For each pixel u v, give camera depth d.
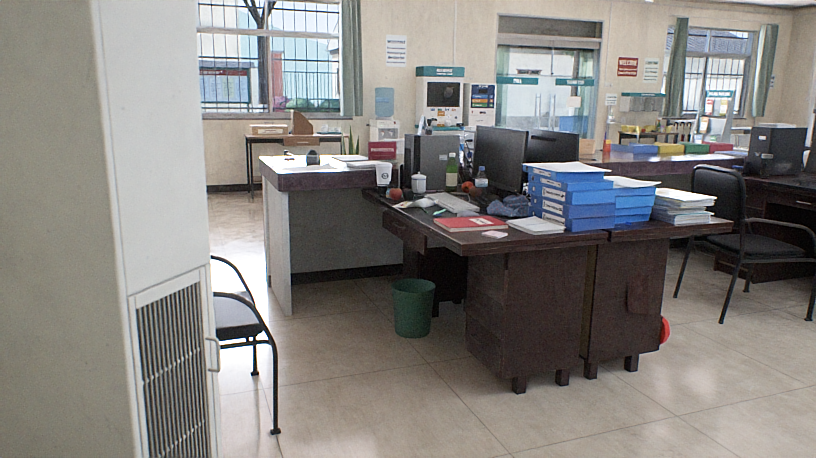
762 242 3.636
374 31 8.003
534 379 2.796
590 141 4.675
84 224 1.116
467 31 8.471
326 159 3.985
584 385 2.746
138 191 1.148
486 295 2.634
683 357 3.058
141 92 1.133
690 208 2.694
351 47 7.758
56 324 1.195
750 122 10.758
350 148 6.179
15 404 1.287
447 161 3.464
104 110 1.055
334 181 3.420
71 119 1.073
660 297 2.819
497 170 3.096
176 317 1.292
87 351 1.183
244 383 2.714
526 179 3.277
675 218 2.662
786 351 3.150
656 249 2.746
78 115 1.066
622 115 9.731
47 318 1.200
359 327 3.379
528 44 8.891
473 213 2.716
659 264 2.772
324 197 4.047
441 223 2.514
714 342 3.251
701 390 2.717
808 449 2.273
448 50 8.431
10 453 1.327
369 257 4.260
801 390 2.732
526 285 2.518
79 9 1.018
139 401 1.199
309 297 3.857
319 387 2.689
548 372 2.869
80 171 1.092
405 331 3.235
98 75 1.037
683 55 9.688
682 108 9.916
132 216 1.139
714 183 3.570
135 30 1.106
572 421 2.442
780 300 3.943
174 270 1.265
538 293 2.549
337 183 3.429
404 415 2.467
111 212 1.091
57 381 1.229
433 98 8.166
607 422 2.439
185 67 1.243
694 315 3.648
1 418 1.312
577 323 2.661
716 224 2.709
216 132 7.569
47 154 1.109
